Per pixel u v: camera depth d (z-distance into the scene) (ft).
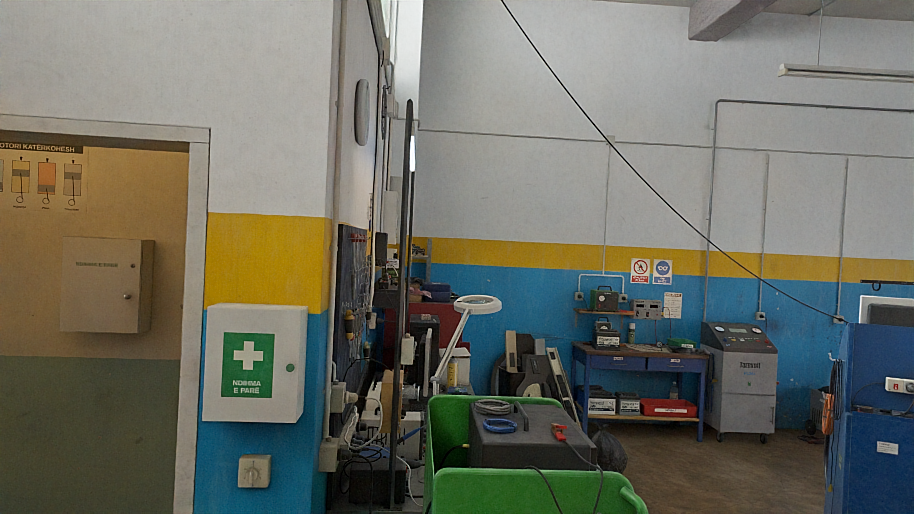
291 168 5.795
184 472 5.776
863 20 22.276
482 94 21.329
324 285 6.004
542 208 21.569
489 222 21.441
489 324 21.517
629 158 21.761
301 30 5.775
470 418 6.316
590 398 20.131
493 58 21.331
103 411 10.633
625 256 21.825
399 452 8.458
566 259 21.671
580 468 5.268
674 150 21.874
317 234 5.825
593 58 21.589
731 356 20.004
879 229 22.491
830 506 10.300
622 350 20.210
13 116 5.601
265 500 5.843
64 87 5.633
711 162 21.983
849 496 9.314
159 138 5.696
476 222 21.408
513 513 4.435
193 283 5.745
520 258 21.549
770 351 20.097
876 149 22.417
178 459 5.770
